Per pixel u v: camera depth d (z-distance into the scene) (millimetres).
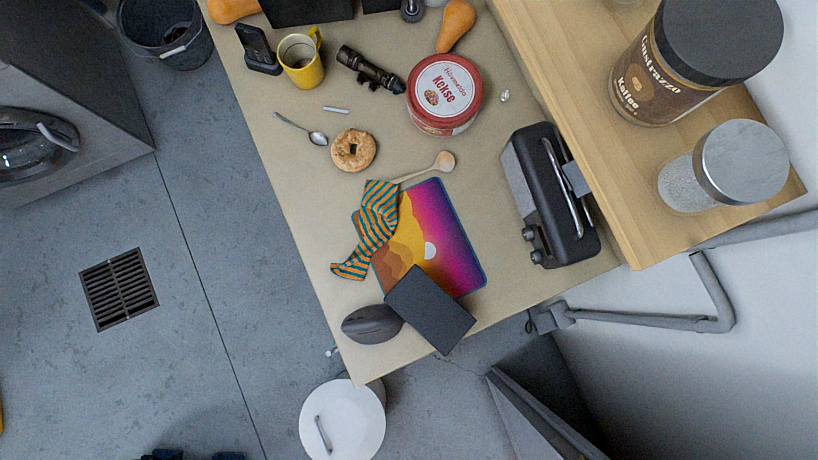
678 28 395
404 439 1765
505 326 1832
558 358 1812
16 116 1372
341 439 1371
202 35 1890
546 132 857
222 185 1925
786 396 678
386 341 948
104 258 1877
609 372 1369
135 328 1833
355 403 1389
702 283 757
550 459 992
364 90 1035
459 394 1791
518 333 1827
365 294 963
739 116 520
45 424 1776
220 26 1060
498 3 553
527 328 1830
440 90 960
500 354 1815
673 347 939
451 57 971
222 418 1778
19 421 1778
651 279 909
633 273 970
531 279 968
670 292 862
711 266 718
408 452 1758
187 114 1974
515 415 1309
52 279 1864
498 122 1023
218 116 1973
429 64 969
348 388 1405
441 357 1813
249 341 1824
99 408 1785
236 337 1826
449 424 1774
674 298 858
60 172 1788
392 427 1772
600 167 511
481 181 1001
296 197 996
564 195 805
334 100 1031
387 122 1023
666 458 1225
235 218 1902
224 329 1831
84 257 1878
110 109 1687
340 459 1370
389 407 1784
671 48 394
